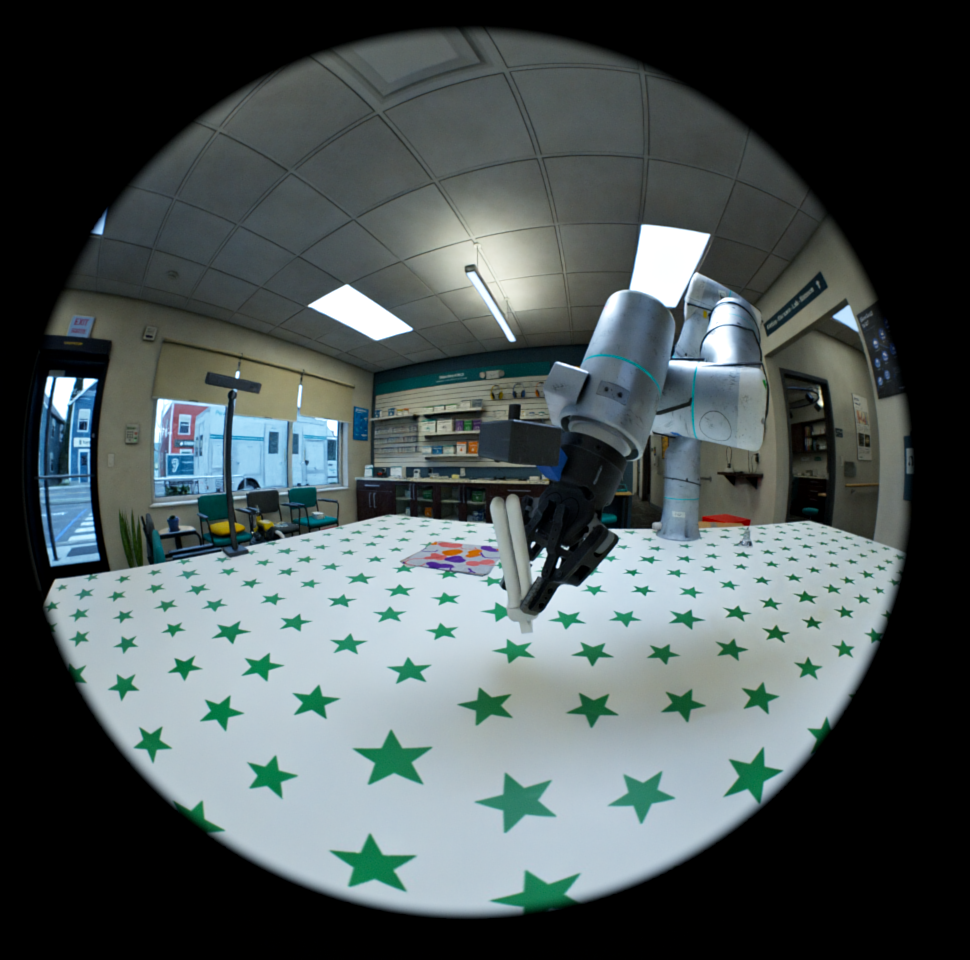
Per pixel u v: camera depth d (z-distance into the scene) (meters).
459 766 0.122
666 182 0.641
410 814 0.073
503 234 1.484
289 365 2.988
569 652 0.267
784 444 1.414
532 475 3.699
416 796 0.090
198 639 0.187
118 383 0.904
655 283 1.728
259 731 0.108
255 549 0.574
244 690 0.148
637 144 0.458
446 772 0.115
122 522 0.888
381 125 0.500
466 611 0.387
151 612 0.177
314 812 0.053
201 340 1.748
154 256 0.579
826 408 1.077
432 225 1.385
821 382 1.053
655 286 1.772
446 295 2.361
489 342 3.529
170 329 1.343
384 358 3.993
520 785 0.100
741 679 0.123
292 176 0.673
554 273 1.922
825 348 0.920
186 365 1.630
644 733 0.121
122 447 1.046
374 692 0.202
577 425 0.260
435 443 4.189
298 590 0.402
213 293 1.436
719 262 1.096
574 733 0.145
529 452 0.207
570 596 0.417
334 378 3.789
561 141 0.603
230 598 0.313
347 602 0.389
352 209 1.111
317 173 0.723
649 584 0.413
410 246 1.599
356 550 0.669
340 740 0.132
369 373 4.540
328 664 0.232
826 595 0.131
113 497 0.942
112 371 0.802
